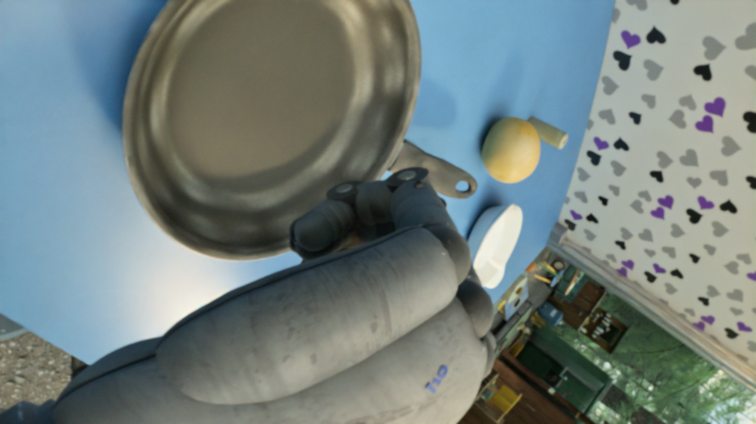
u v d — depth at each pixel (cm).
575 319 703.7
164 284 27.3
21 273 19.0
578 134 76.4
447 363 8.6
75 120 17.6
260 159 27.0
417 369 8.2
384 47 27.2
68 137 17.8
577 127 73.5
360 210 12.3
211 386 6.4
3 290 18.5
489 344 11.0
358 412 7.5
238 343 6.7
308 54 25.0
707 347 78.0
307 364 7.0
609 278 95.0
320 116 28.7
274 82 24.4
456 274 8.4
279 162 28.4
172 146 21.8
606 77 67.1
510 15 38.4
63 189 18.9
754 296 64.1
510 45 41.4
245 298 7.3
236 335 6.8
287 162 28.9
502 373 665.5
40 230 18.9
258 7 20.9
